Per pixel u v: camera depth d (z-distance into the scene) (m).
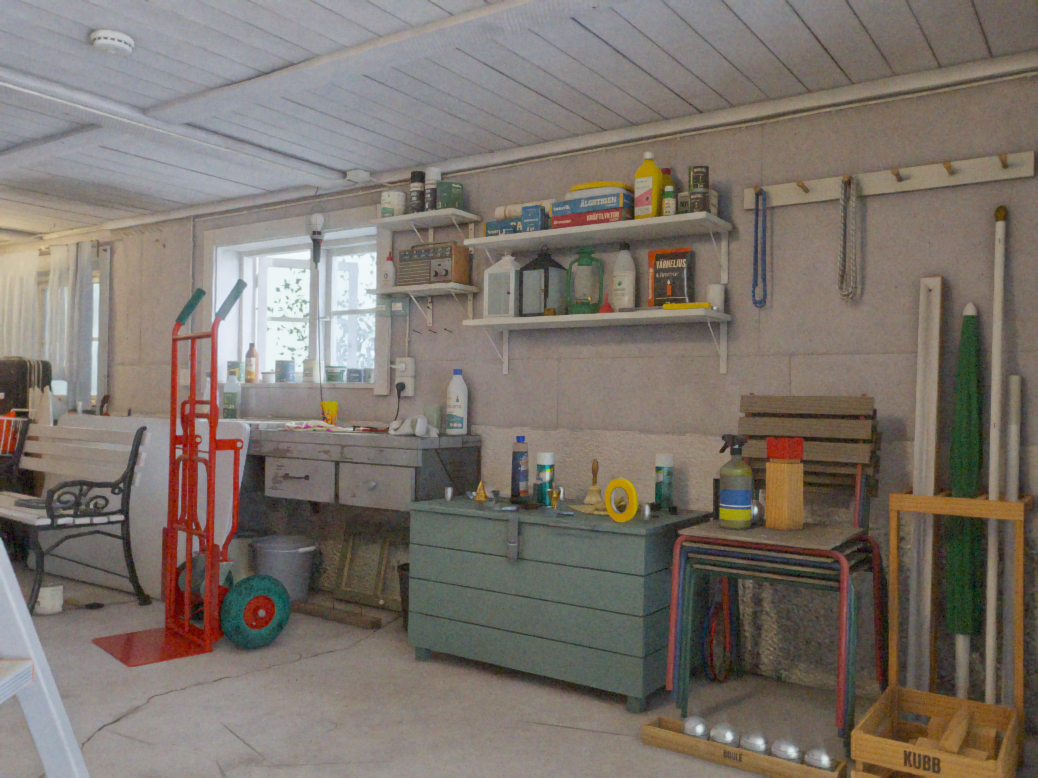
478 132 3.266
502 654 2.784
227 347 4.627
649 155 2.954
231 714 2.476
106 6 2.269
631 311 2.922
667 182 3.026
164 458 4.011
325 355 4.390
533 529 2.727
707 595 2.905
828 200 2.793
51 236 5.491
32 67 2.702
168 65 2.660
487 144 3.420
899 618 2.658
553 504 2.828
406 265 3.614
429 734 2.347
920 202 2.646
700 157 3.051
